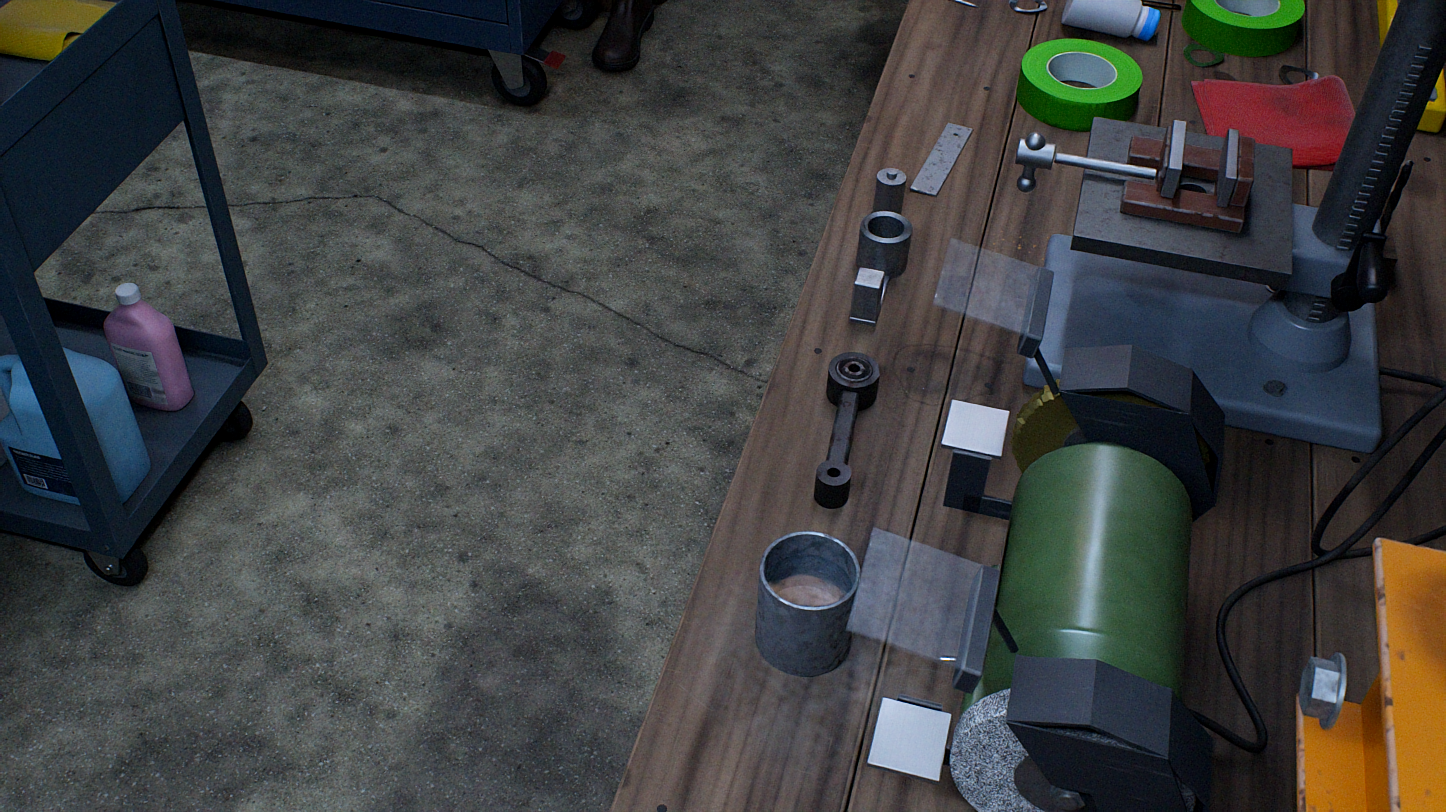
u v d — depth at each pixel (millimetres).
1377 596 524
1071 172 1637
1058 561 985
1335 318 1352
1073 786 902
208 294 2835
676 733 1106
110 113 1954
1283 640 1182
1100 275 1457
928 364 1406
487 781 2095
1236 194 1269
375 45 3494
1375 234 1230
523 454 2553
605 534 2428
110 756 2112
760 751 1096
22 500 2267
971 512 1272
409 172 3136
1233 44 1812
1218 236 1271
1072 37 1843
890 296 1476
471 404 2638
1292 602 1210
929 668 1154
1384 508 1184
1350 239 1276
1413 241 1560
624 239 2990
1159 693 890
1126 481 1029
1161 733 870
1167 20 1878
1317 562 1227
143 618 2285
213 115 3267
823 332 1435
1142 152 1334
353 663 2233
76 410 2004
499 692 2202
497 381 2683
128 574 2292
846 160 3207
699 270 2925
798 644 1115
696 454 2563
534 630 2285
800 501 1276
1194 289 1445
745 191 3118
